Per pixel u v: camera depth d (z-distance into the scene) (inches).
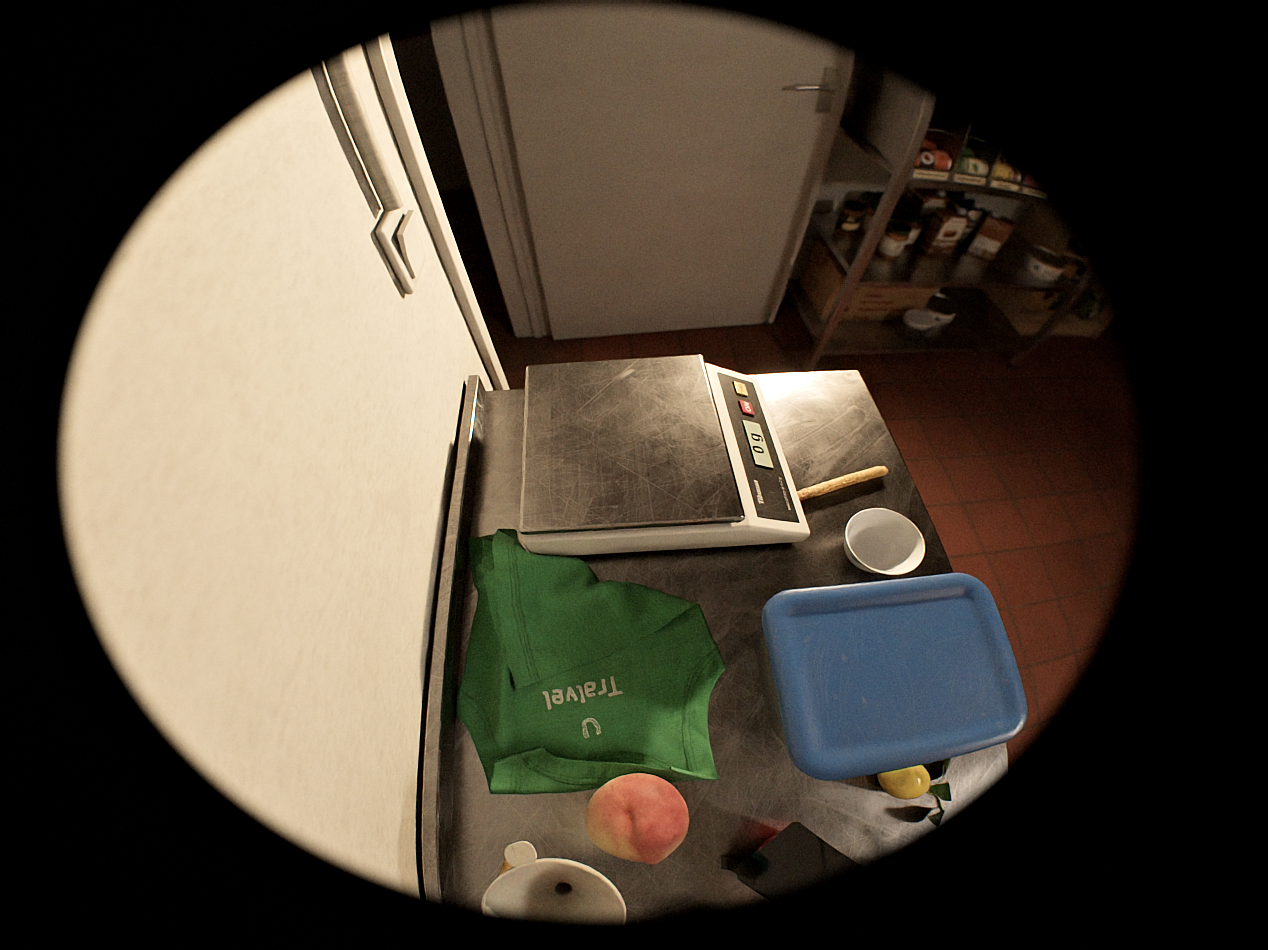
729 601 19.18
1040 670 43.61
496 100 43.71
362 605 13.11
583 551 19.46
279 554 9.83
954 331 65.69
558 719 16.78
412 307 18.68
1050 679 42.80
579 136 46.83
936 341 64.51
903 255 55.58
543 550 19.05
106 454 5.86
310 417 11.46
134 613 6.00
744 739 16.15
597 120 45.33
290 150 10.29
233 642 8.07
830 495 21.77
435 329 21.32
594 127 46.02
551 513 17.63
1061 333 73.04
